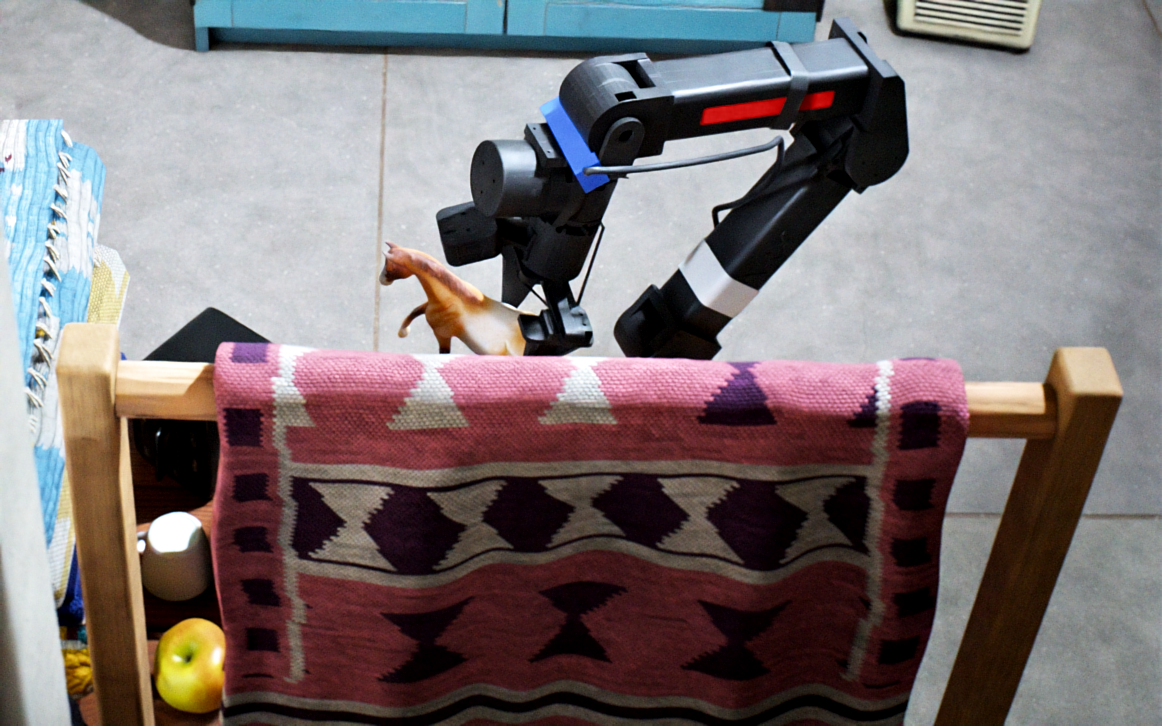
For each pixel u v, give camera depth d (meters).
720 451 1.097
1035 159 2.933
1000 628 1.193
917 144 2.961
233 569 1.163
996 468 2.439
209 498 1.739
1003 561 1.178
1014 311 2.668
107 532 1.163
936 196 2.863
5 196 1.467
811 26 3.040
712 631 1.184
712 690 1.215
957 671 1.263
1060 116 3.017
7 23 3.196
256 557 1.161
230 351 1.102
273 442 1.100
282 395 1.090
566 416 1.089
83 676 1.475
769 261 1.679
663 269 2.735
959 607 2.267
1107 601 2.272
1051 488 1.116
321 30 3.138
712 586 1.161
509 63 3.118
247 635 1.204
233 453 1.103
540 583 1.176
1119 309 2.671
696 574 1.159
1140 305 2.677
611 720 1.250
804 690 1.236
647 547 1.157
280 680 1.228
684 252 2.764
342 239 2.783
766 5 3.018
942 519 1.120
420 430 1.093
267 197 2.855
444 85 3.071
